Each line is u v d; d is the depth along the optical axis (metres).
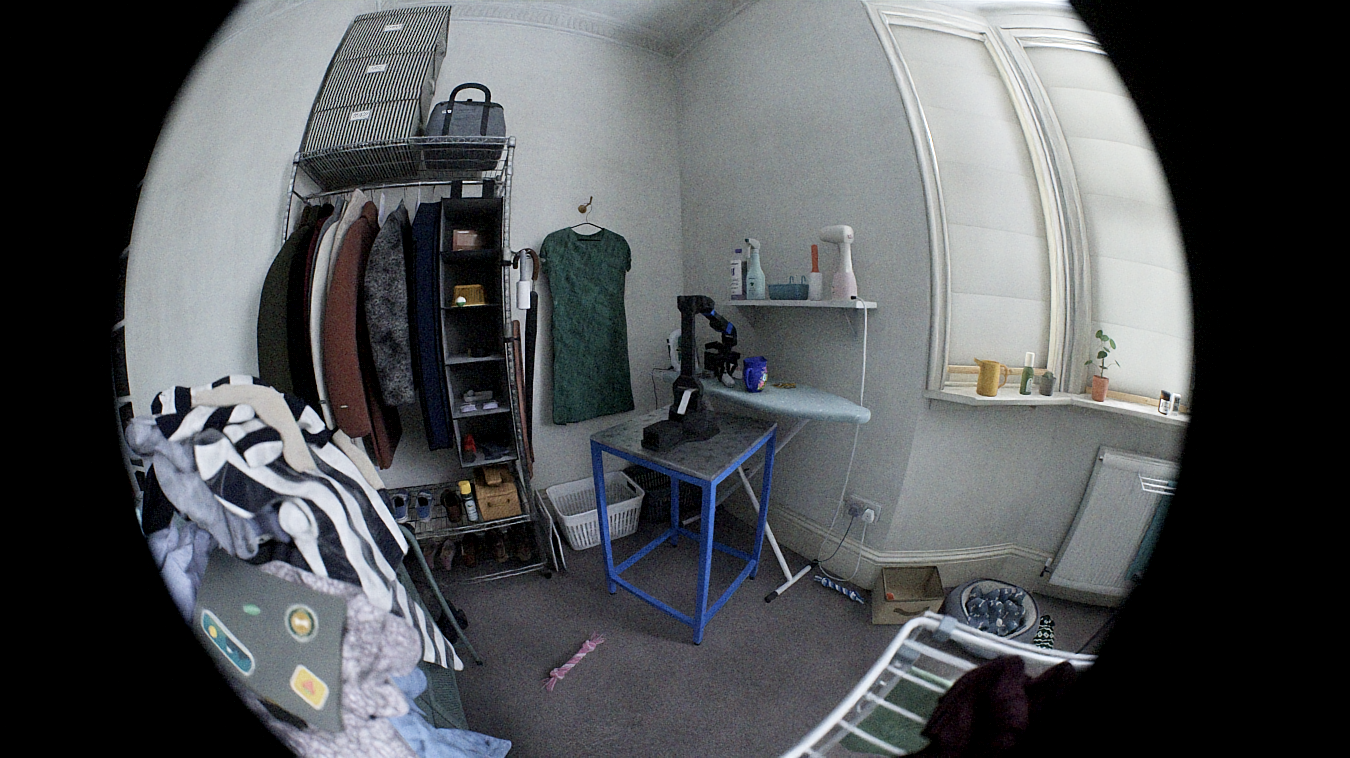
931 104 0.727
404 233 0.925
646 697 0.680
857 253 1.086
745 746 0.447
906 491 0.956
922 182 0.800
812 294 1.133
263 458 0.234
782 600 1.083
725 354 1.373
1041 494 0.618
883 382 1.045
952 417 0.861
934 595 0.765
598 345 1.699
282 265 0.561
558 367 1.600
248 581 0.113
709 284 1.843
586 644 0.878
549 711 0.587
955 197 0.775
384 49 0.659
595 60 1.553
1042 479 0.629
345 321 0.688
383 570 0.409
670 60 1.796
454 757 0.128
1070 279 0.525
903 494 0.962
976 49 0.504
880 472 1.051
